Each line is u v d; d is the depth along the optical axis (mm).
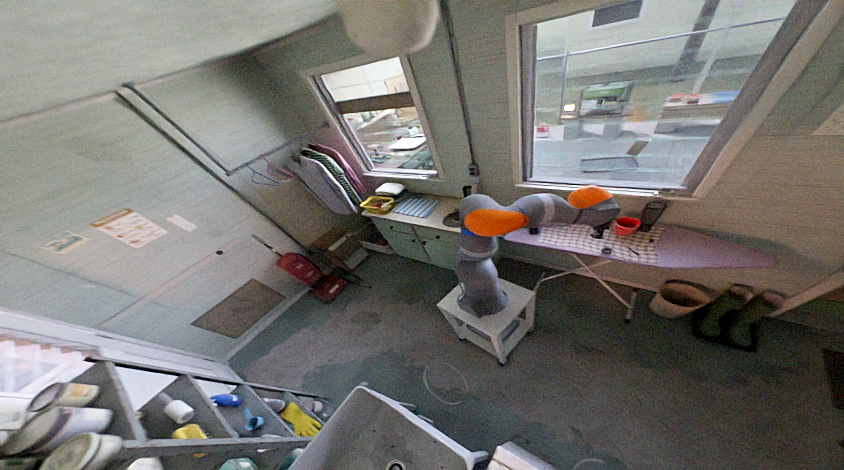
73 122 1395
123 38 513
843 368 1415
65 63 559
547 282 2264
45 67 540
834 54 771
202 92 1742
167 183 1755
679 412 1446
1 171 1282
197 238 1983
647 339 1751
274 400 1495
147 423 1008
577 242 1498
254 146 2074
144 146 1620
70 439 640
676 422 1419
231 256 2207
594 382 1643
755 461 1253
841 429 1263
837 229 1126
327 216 2810
